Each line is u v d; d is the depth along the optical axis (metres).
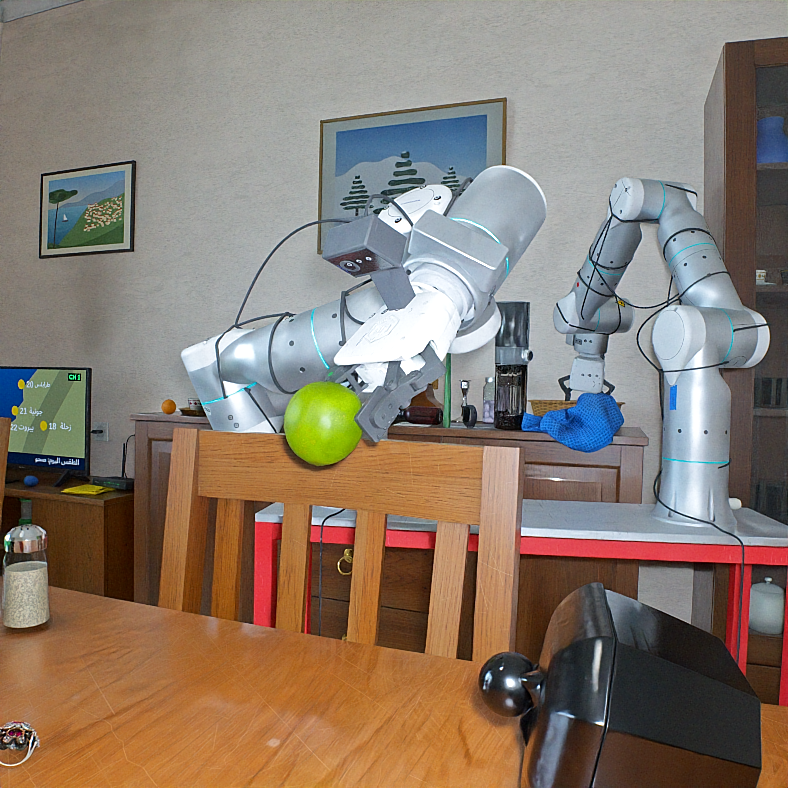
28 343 2.905
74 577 2.268
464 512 0.609
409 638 1.793
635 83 2.031
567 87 2.103
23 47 2.931
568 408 1.855
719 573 1.580
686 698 0.257
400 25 2.299
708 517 1.168
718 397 1.168
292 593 0.678
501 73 2.177
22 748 0.343
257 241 2.496
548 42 2.123
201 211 2.584
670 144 1.998
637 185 1.382
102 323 2.756
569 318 1.679
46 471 2.543
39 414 2.553
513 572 0.574
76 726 0.371
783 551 1.071
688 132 1.980
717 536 1.084
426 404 2.096
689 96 1.977
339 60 2.380
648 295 2.023
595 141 2.075
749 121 1.554
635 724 0.249
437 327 0.585
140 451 2.103
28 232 2.907
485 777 0.336
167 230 2.640
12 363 2.940
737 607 1.328
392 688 0.438
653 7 2.010
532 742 0.277
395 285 0.600
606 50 2.061
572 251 2.101
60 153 2.843
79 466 2.482
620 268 1.548
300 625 0.670
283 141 2.458
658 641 0.288
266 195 2.483
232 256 2.534
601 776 0.249
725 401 1.175
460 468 0.611
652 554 1.101
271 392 1.002
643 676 0.262
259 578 1.195
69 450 2.499
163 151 2.649
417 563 1.785
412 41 2.284
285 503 0.694
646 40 2.019
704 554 1.089
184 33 2.617
